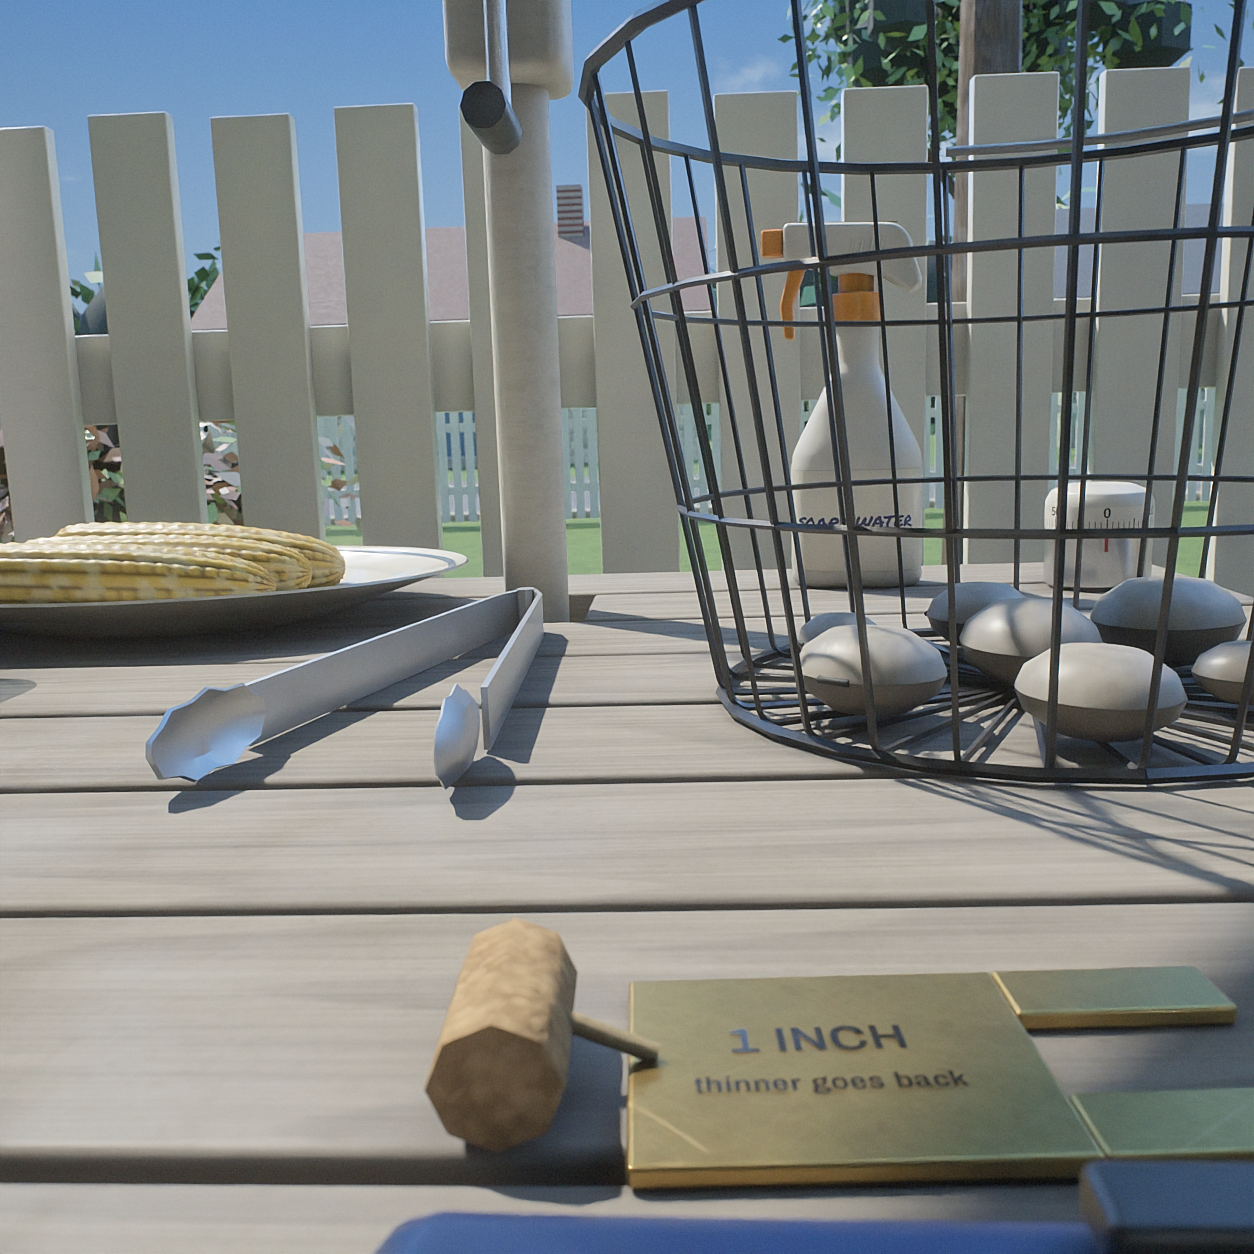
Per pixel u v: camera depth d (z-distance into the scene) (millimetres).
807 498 756
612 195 444
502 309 672
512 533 695
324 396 1156
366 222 1108
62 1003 240
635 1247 123
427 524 1155
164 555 650
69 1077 212
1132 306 1091
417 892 293
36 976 252
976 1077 196
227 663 591
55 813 363
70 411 1152
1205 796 344
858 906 282
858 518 746
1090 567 710
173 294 1128
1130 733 372
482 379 1129
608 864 307
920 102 1068
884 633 421
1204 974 228
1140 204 1075
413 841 329
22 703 511
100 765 413
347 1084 207
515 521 692
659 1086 196
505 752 413
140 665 593
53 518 1171
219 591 650
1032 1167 175
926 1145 178
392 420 1139
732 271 358
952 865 299
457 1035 183
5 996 244
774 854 311
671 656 565
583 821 341
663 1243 124
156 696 516
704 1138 182
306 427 1144
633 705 482
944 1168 175
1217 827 319
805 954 251
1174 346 1095
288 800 369
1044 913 267
